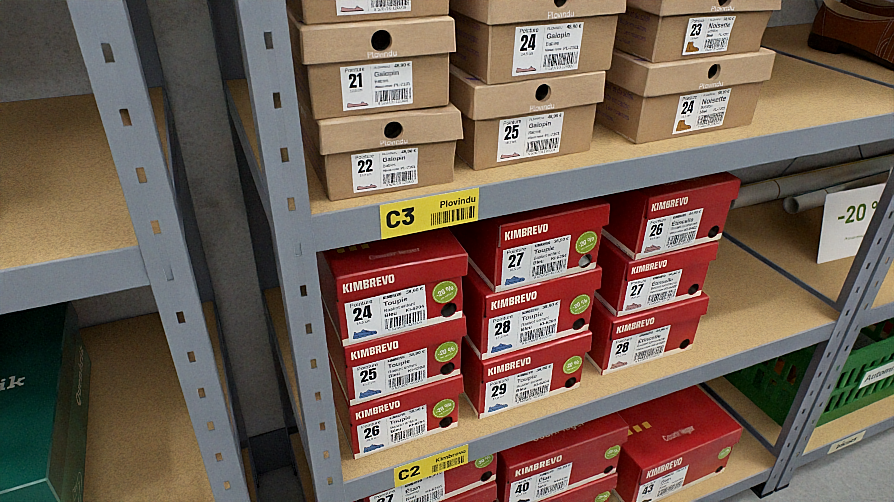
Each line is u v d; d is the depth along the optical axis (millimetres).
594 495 1161
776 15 1350
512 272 786
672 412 1280
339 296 687
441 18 574
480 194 665
